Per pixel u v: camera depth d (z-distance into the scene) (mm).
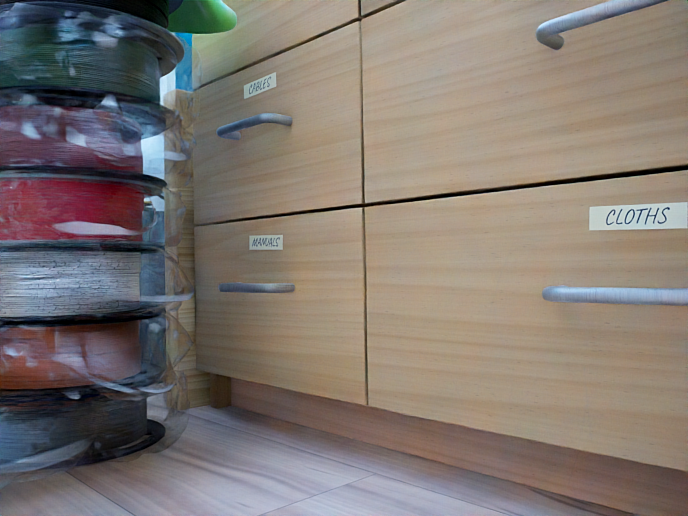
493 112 475
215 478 533
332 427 672
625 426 402
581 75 423
